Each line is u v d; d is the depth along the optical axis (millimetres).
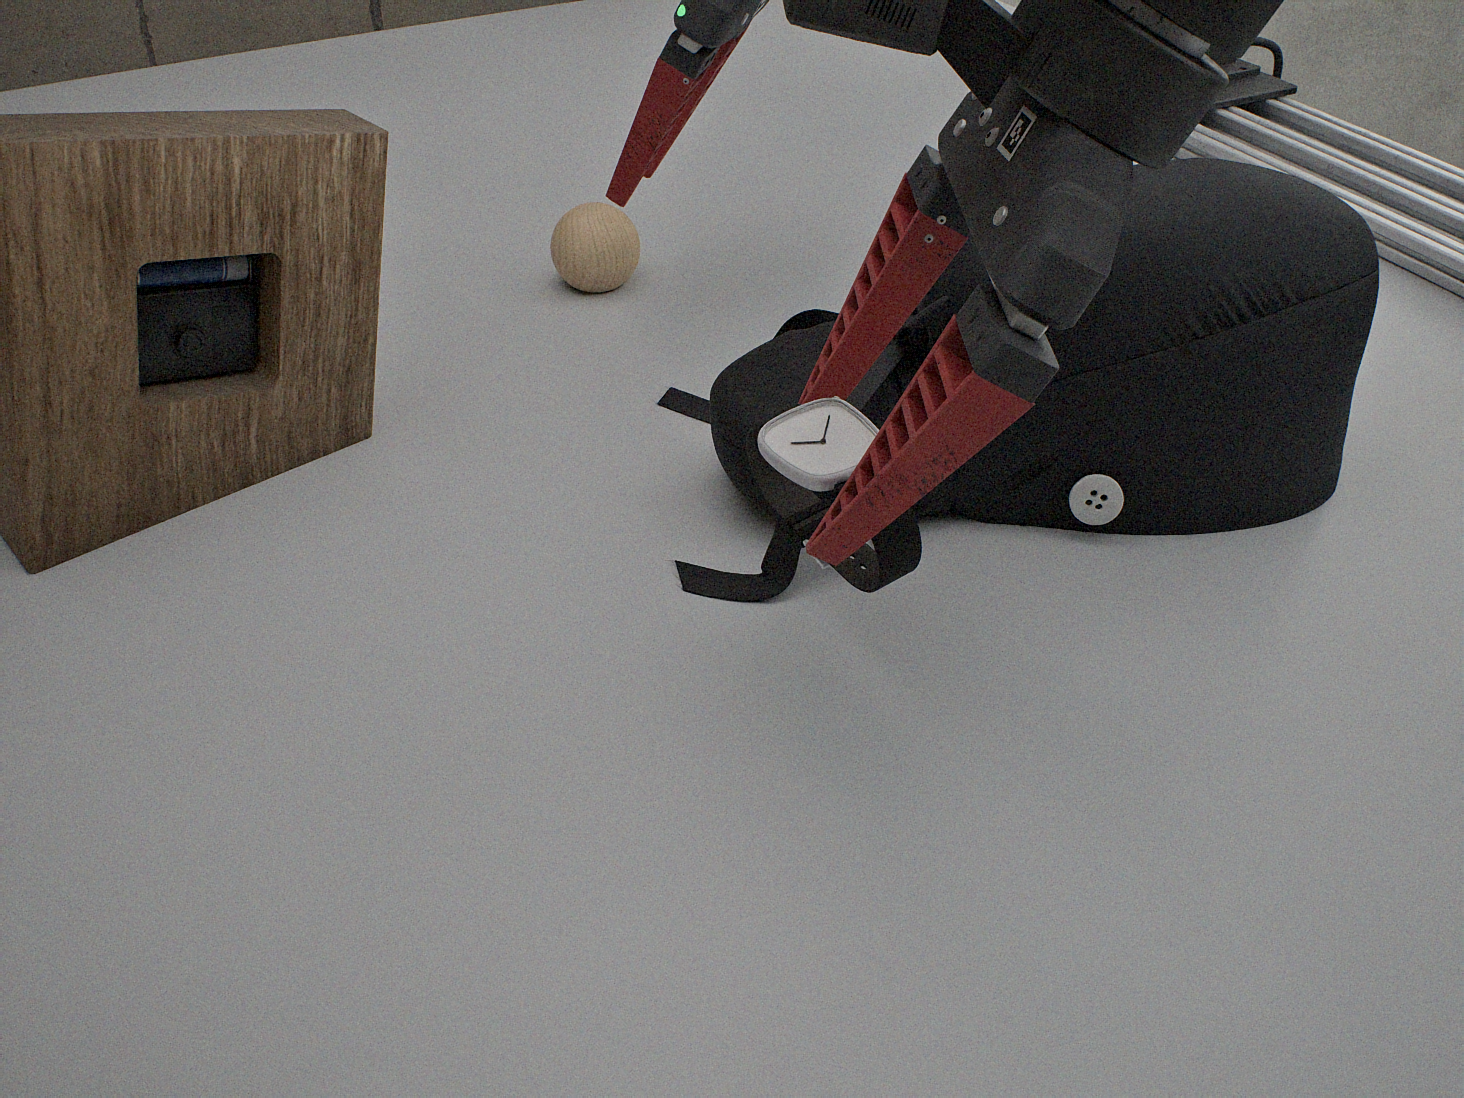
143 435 579
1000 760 484
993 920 429
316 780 479
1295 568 571
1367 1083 381
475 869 447
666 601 557
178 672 524
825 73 1086
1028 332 377
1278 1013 400
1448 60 2250
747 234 840
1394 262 802
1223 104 958
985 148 416
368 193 598
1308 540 586
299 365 614
